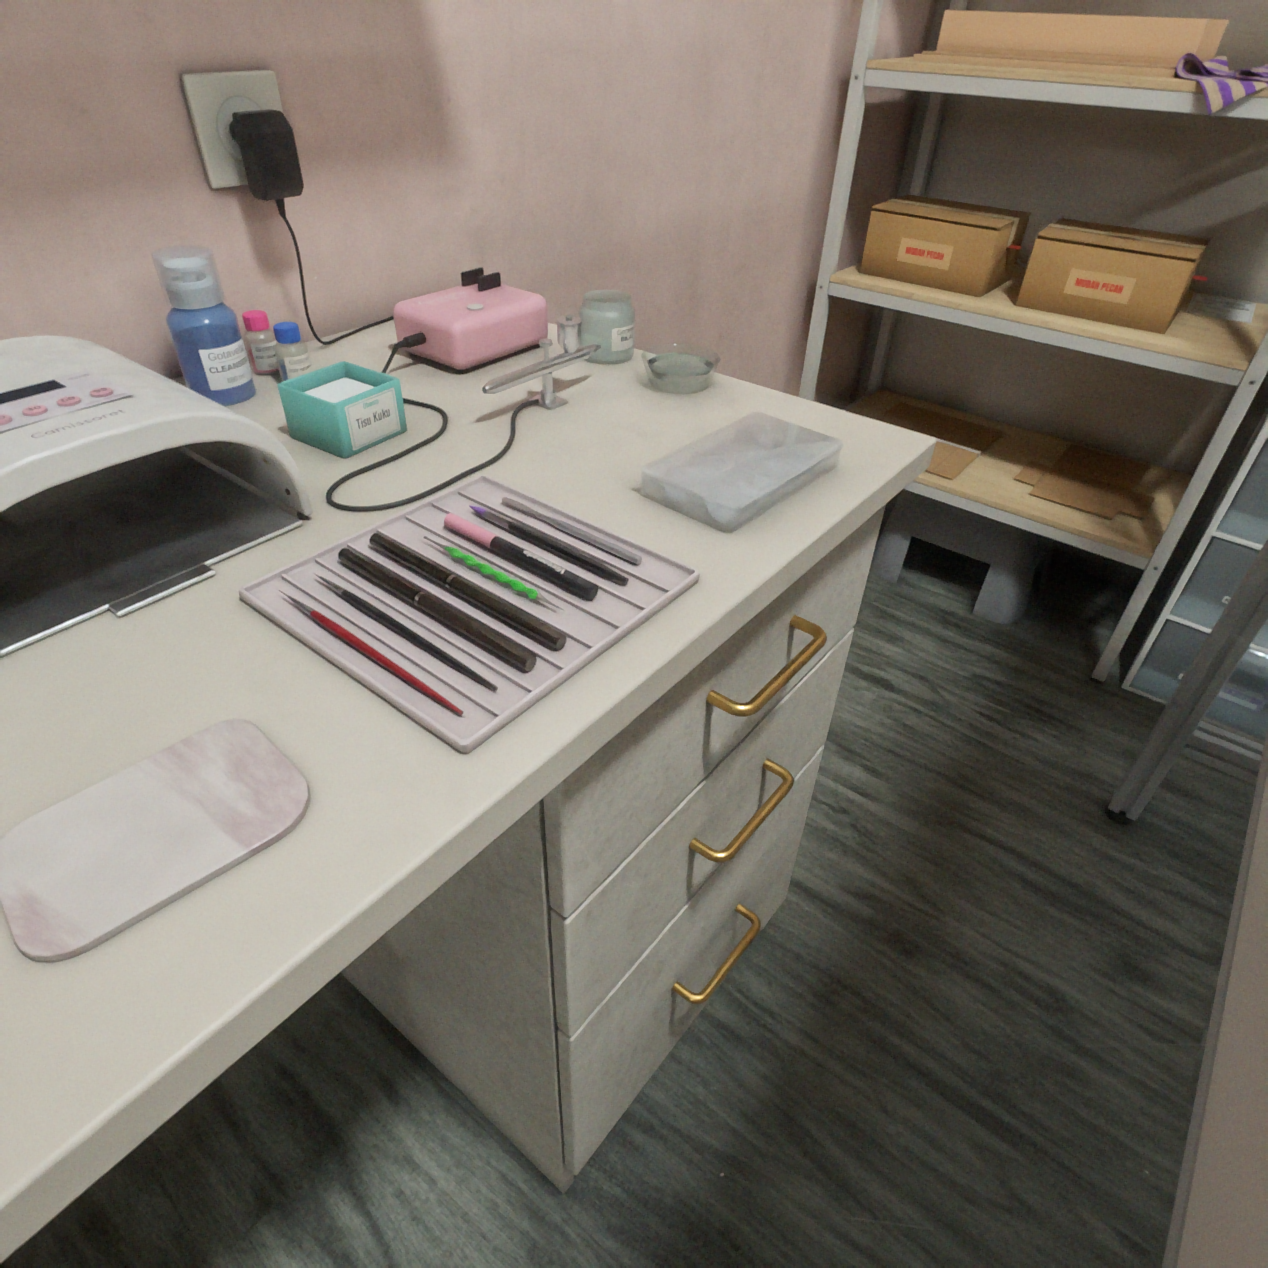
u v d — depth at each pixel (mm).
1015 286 1533
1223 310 1440
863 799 1362
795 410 733
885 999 1088
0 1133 258
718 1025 1055
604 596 492
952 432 1803
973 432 1806
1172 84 1132
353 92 779
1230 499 1337
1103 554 1491
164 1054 278
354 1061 1007
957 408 1938
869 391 2018
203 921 318
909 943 1154
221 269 751
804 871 1246
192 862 333
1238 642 1091
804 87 1356
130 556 511
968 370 1881
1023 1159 941
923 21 1576
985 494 1594
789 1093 991
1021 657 1673
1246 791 1398
